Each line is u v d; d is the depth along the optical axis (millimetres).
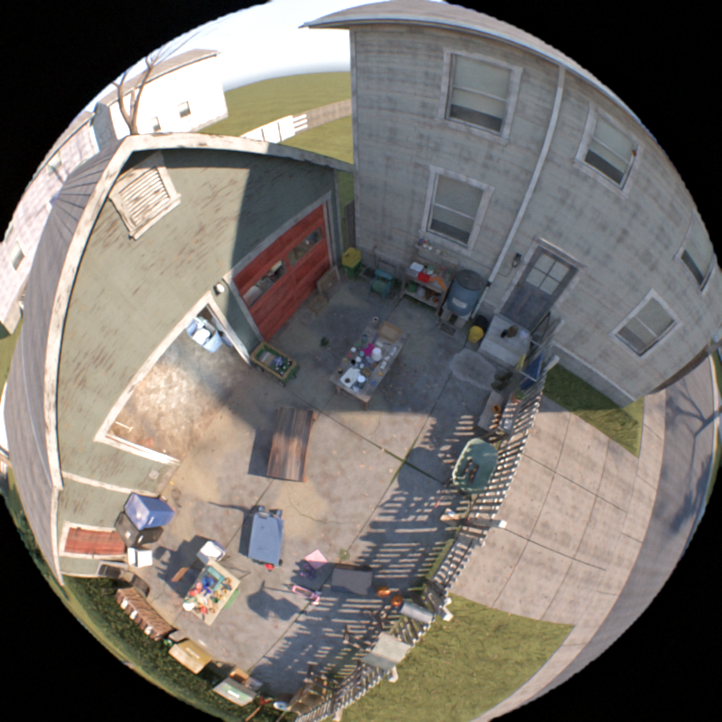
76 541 2258
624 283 3083
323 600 3596
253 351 5326
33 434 2051
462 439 4823
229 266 3696
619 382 4514
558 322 4652
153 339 3074
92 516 2688
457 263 5016
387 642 2270
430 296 5902
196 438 4886
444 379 5369
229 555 3908
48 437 1670
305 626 3342
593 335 4292
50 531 1558
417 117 3122
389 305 6205
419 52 2015
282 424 4664
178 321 3340
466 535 3772
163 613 3109
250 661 2842
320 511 4323
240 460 4714
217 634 3086
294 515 4288
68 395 2057
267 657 2941
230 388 5364
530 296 4749
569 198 2809
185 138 1782
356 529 4179
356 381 4514
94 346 2254
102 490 2884
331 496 4440
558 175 2648
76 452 2307
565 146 2199
